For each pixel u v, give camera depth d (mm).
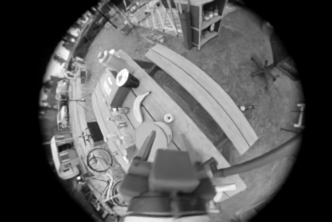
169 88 1128
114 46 1665
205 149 314
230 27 769
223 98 548
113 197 792
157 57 707
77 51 2339
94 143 523
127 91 408
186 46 978
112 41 1765
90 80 2112
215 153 300
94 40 2763
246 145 476
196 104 1028
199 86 601
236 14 652
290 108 487
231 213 686
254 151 738
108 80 373
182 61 636
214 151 301
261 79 703
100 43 2230
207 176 53
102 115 529
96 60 2075
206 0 255
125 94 411
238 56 803
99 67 1878
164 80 1151
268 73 589
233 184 193
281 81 545
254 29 592
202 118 1007
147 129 261
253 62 728
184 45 990
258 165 79
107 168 1231
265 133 685
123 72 296
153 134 152
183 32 707
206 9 506
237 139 507
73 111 3426
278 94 596
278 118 602
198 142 323
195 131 327
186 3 334
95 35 2579
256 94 744
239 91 842
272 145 618
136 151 357
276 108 615
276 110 614
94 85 1926
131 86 362
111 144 497
